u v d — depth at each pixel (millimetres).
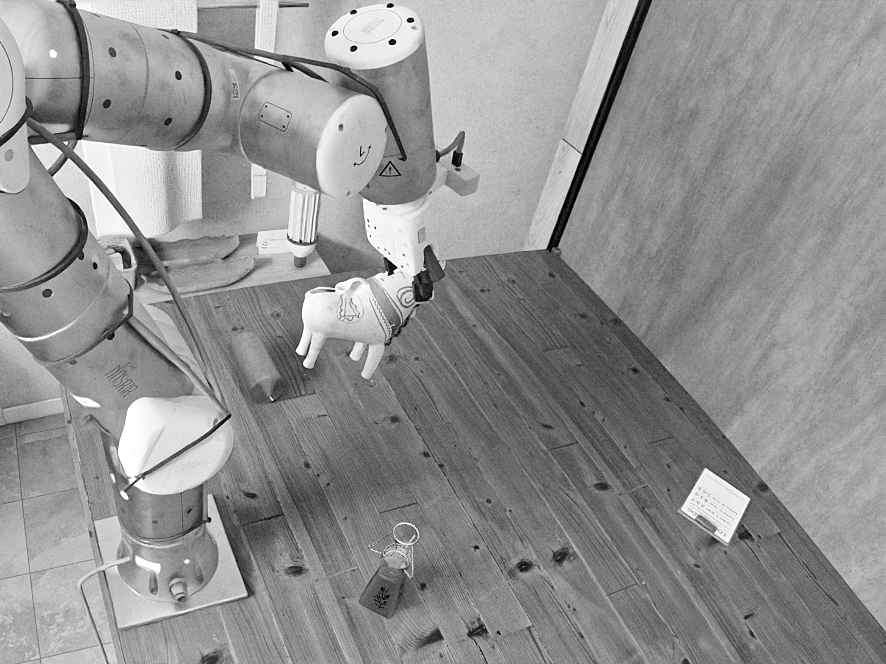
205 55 548
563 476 1190
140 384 593
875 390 959
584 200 1494
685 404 1330
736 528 1134
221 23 1554
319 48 1671
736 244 1142
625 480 1193
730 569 1085
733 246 1150
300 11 1578
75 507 2216
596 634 1003
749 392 1201
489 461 1202
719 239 1175
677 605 1038
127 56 484
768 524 1149
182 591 962
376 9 579
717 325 1235
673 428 1284
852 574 1063
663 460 1229
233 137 642
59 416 2455
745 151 1067
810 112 940
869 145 873
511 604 1030
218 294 1454
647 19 1170
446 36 1722
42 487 2259
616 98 1307
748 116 1041
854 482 1028
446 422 1255
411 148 655
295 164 607
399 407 1272
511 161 2124
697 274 1248
